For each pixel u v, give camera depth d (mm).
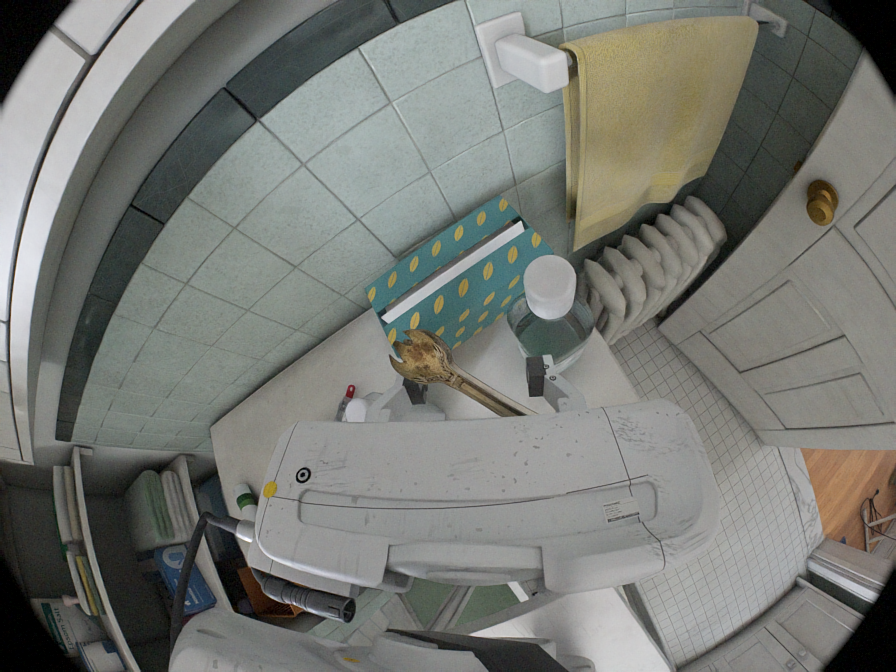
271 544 91
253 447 514
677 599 718
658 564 60
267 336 466
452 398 418
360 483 112
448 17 183
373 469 117
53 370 211
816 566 399
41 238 51
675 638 639
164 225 223
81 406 295
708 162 429
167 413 479
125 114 87
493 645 55
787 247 339
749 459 793
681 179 428
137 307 265
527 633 342
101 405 332
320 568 84
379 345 478
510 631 351
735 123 430
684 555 59
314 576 91
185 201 216
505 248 359
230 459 530
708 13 183
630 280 596
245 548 461
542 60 181
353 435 132
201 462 815
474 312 369
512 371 402
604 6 191
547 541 83
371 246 415
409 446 123
